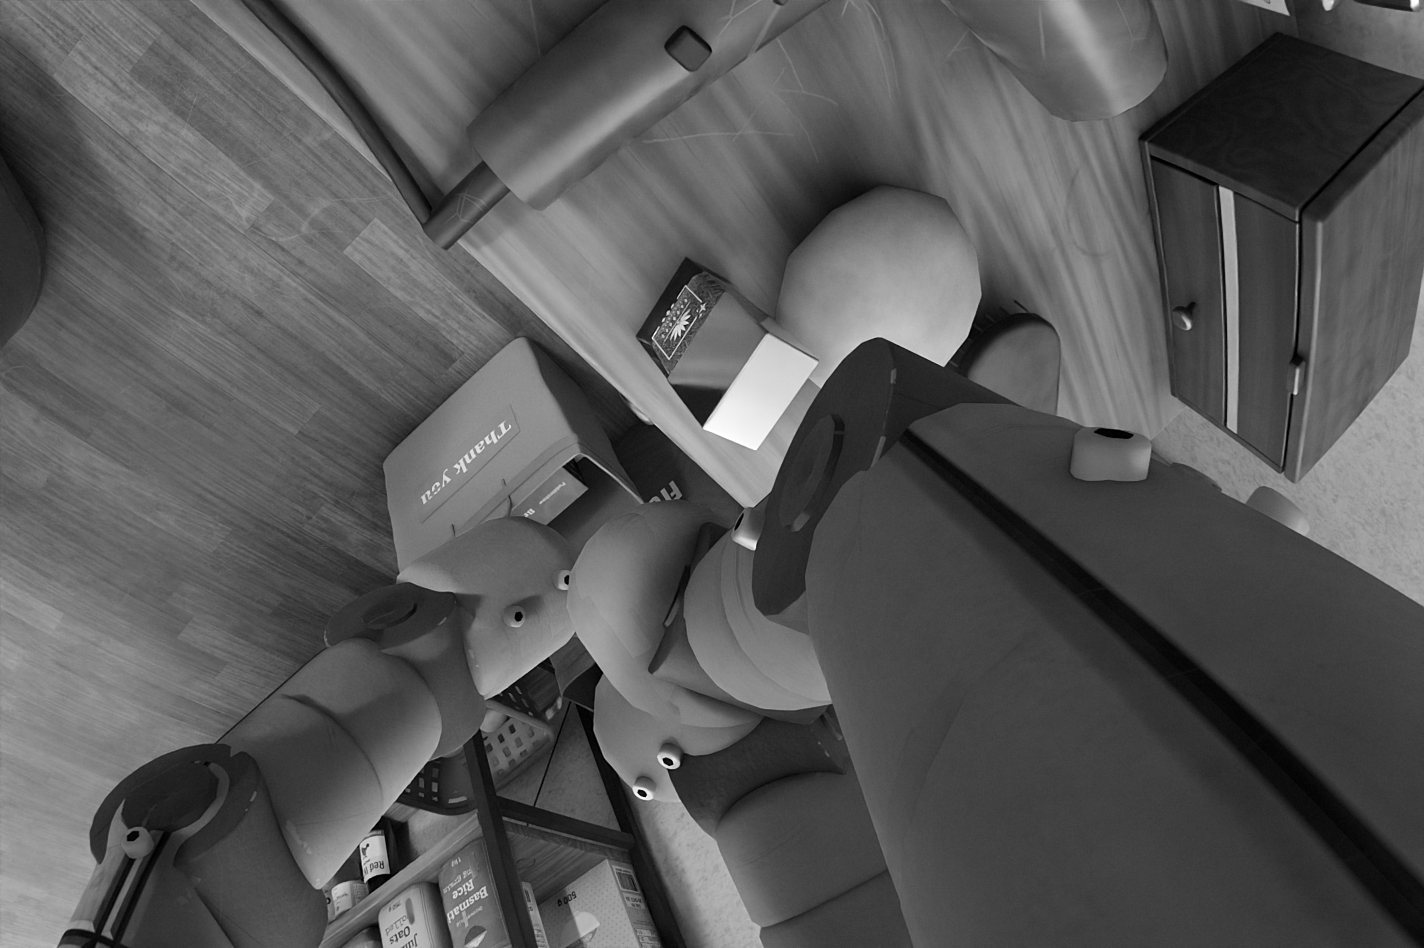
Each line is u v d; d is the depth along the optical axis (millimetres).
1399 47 262
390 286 984
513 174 199
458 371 1098
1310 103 265
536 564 97
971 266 268
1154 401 444
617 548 75
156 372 909
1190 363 400
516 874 876
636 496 955
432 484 1010
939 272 256
